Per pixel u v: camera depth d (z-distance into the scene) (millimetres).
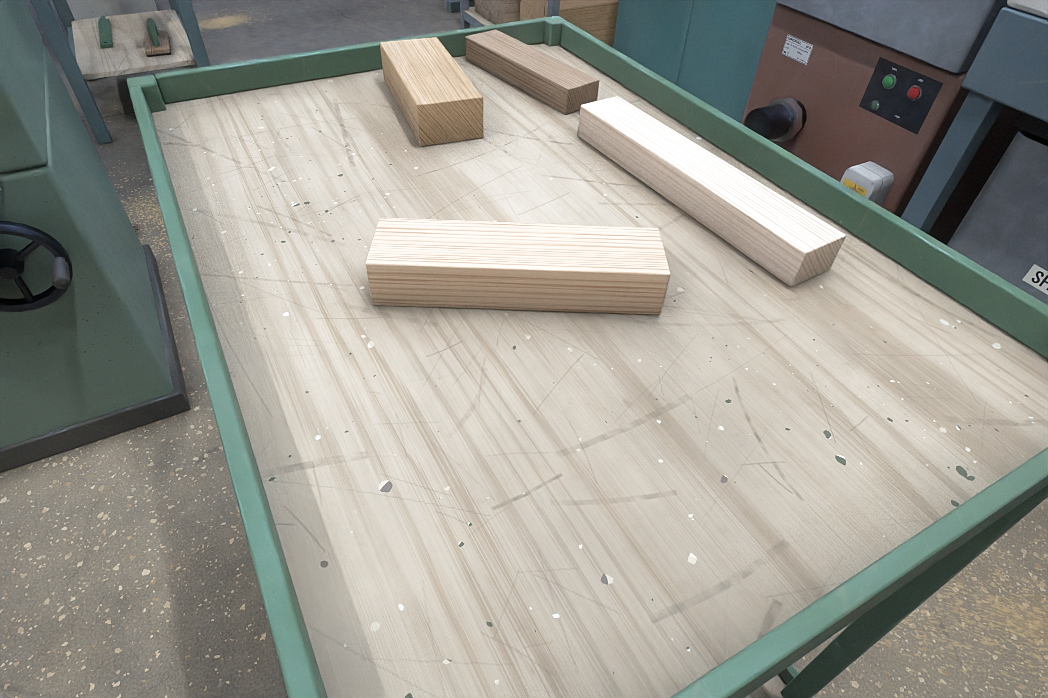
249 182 590
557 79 714
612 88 776
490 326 461
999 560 1214
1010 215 1240
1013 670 1069
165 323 1511
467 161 633
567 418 402
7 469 1270
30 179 976
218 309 463
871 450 393
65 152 1136
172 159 614
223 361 399
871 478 378
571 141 672
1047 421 415
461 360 435
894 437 401
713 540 345
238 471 330
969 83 1167
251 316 459
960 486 376
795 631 281
